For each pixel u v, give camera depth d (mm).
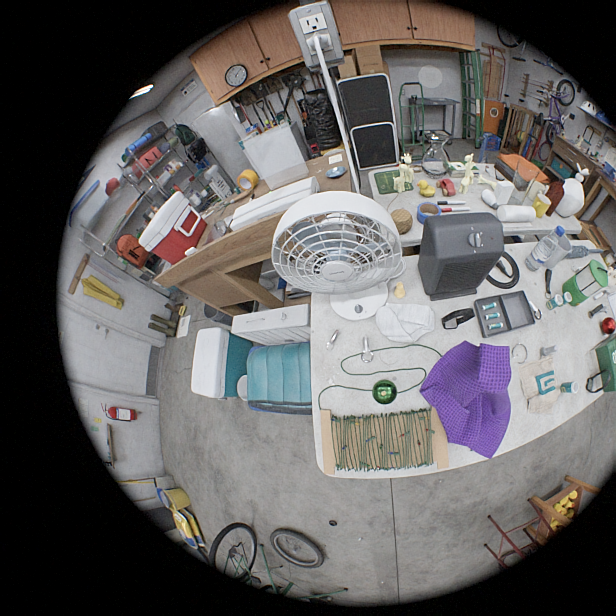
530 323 418
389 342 503
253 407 872
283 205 520
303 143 2336
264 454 1002
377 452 362
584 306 378
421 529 585
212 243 536
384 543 561
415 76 1486
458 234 340
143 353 1362
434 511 646
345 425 400
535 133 1246
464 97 1606
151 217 1316
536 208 551
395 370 464
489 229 327
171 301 1941
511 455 698
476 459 314
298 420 1098
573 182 390
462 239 342
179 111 1096
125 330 1088
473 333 462
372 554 510
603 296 354
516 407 344
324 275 350
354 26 582
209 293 875
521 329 428
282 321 846
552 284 450
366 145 1917
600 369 252
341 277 362
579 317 373
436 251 359
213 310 1352
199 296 889
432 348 463
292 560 445
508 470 651
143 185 1199
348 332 538
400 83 1631
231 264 686
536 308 424
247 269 966
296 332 937
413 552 475
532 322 411
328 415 430
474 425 343
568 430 597
